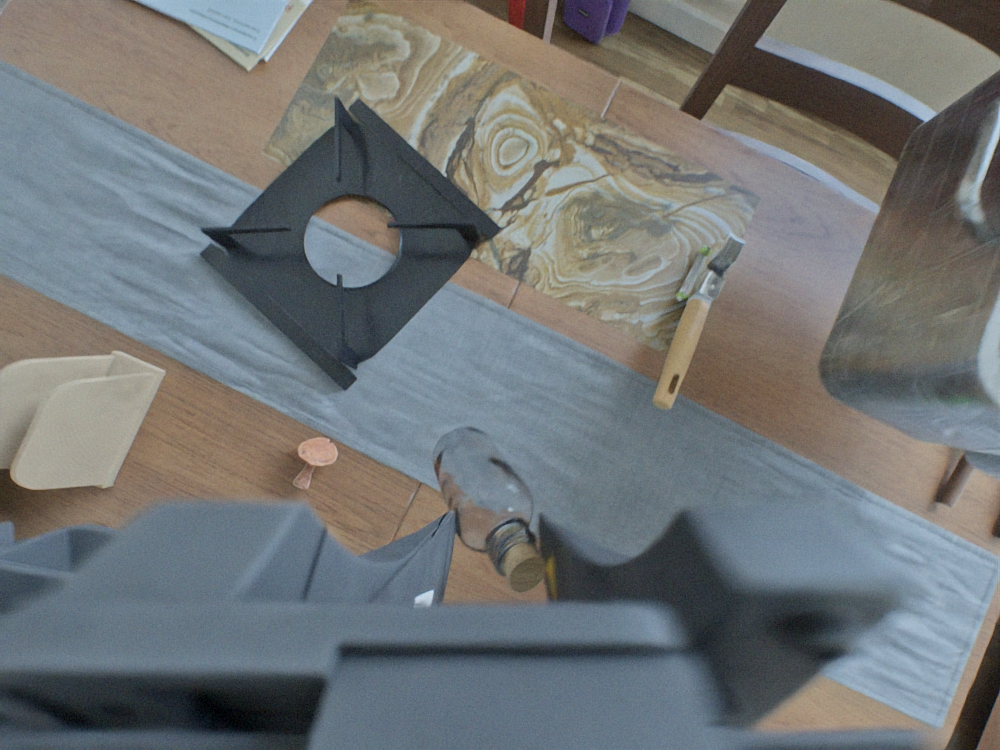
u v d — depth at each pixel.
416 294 0.366
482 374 0.367
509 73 0.382
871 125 0.414
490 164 0.377
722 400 0.376
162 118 0.367
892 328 0.226
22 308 0.354
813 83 0.397
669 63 1.187
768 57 0.386
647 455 0.369
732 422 0.374
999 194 0.197
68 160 0.361
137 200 0.362
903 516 0.376
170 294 0.359
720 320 0.379
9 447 0.292
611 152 0.383
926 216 0.237
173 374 0.356
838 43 1.029
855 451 0.379
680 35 1.188
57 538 0.109
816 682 0.366
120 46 0.369
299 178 0.366
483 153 0.377
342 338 0.326
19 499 0.346
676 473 0.369
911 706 0.368
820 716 0.365
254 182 0.368
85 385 0.290
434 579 0.104
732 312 0.380
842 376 0.252
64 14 0.368
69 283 0.356
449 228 0.340
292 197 0.366
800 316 0.383
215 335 0.359
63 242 0.357
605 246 0.378
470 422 0.364
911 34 0.941
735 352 0.378
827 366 0.265
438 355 0.366
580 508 0.364
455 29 0.383
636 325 0.375
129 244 0.359
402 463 0.360
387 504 0.358
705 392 0.375
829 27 1.006
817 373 0.381
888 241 0.259
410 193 0.371
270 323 0.361
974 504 0.381
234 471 0.354
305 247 0.366
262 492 0.354
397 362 0.364
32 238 0.356
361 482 0.358
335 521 0.356
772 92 0.421
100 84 0.367
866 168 1.196
